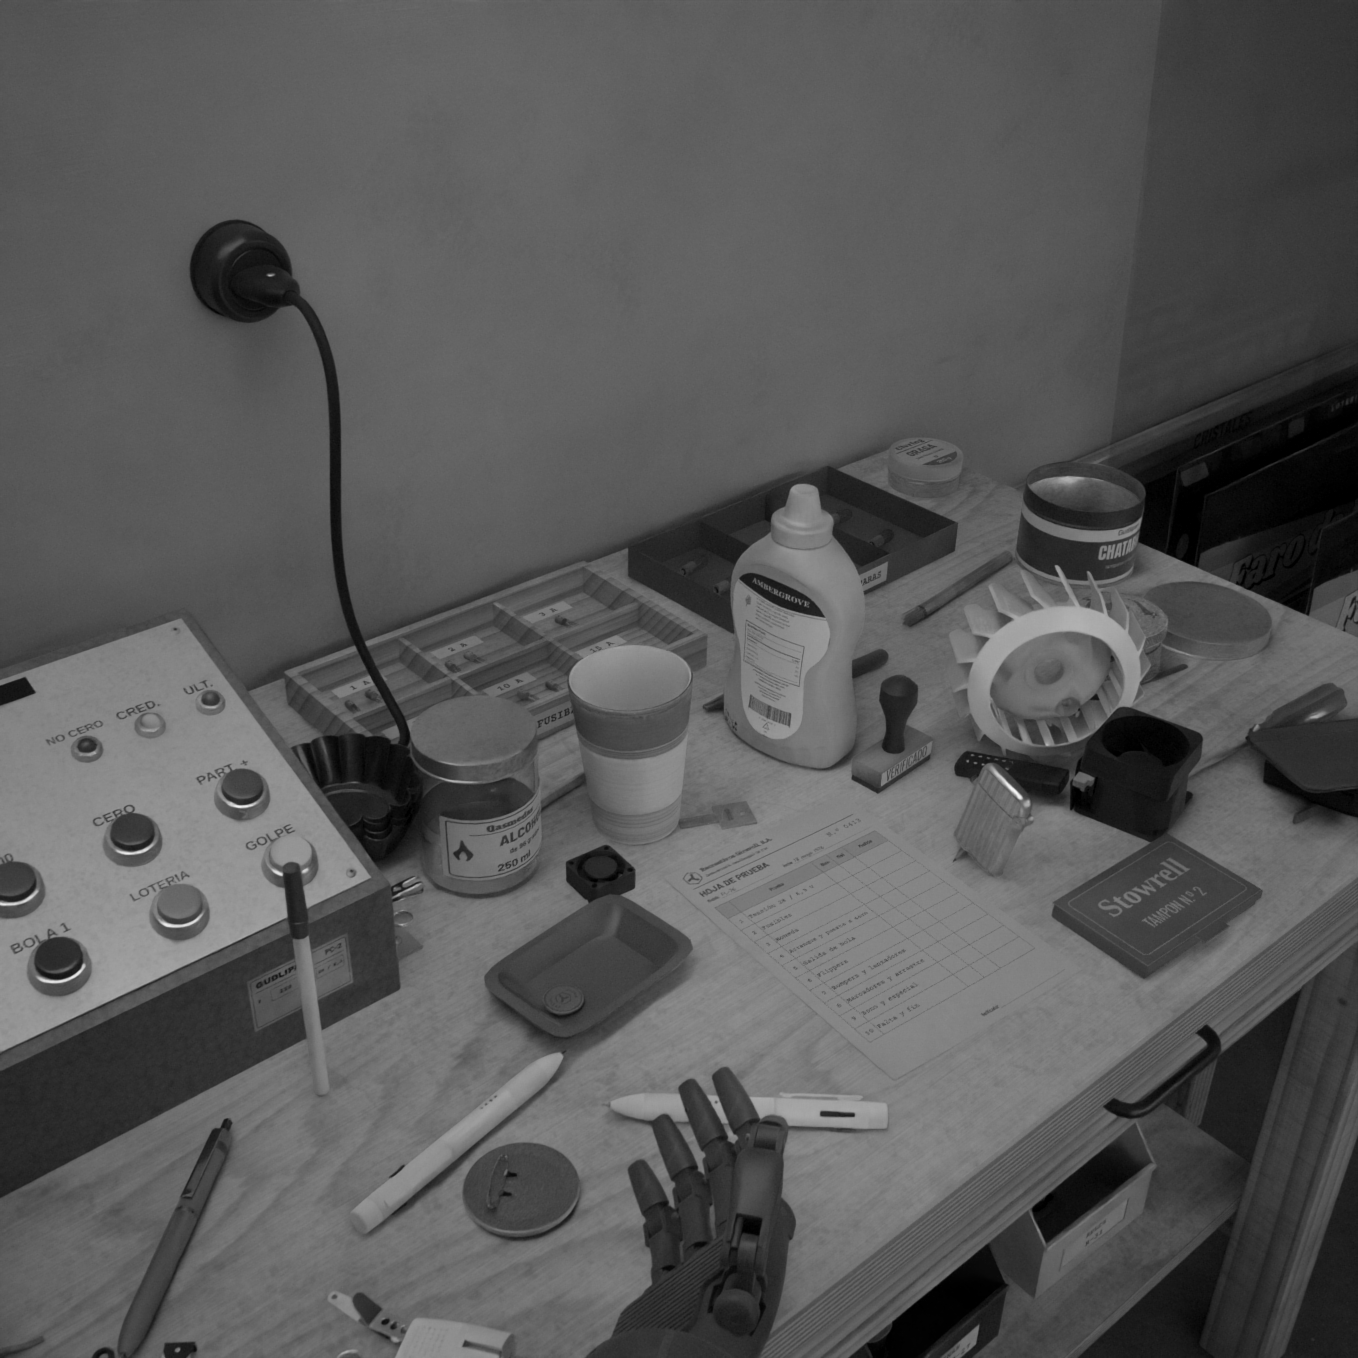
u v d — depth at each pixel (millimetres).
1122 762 1037
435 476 1234
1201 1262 1652
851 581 1054
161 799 887
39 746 892
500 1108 836
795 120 1329
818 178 1373
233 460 1113
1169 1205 1461
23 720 901
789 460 1498
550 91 1160
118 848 849
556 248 1221
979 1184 827
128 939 825
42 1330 735
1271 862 1037
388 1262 769
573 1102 856
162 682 941
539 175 1184
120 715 918
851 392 1516
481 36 1106
